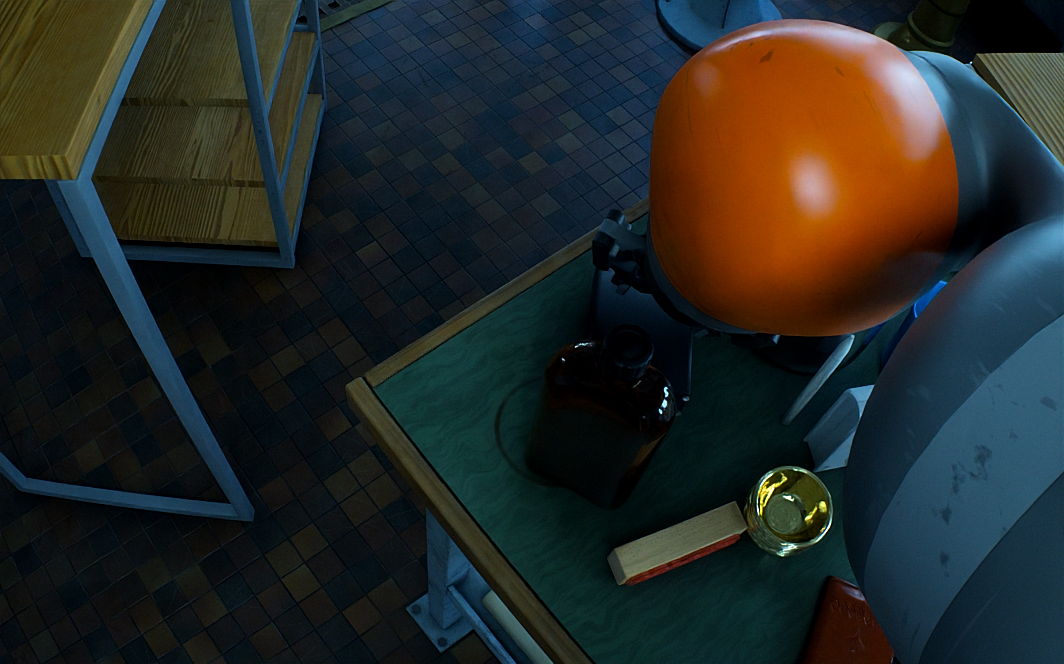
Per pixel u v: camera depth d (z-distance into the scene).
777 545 0.654
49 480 1.498
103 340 1.666
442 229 1.891
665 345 0.739
